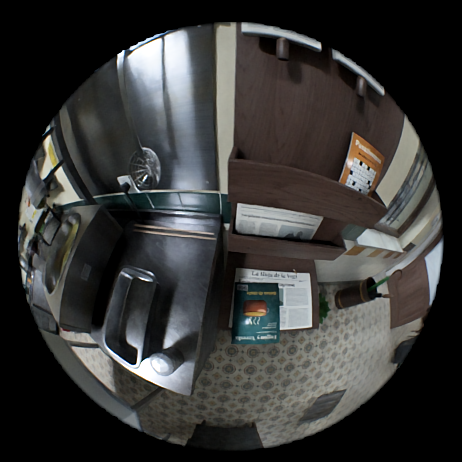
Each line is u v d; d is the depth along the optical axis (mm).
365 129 107
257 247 434
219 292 751
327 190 208
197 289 375
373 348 505
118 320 273
